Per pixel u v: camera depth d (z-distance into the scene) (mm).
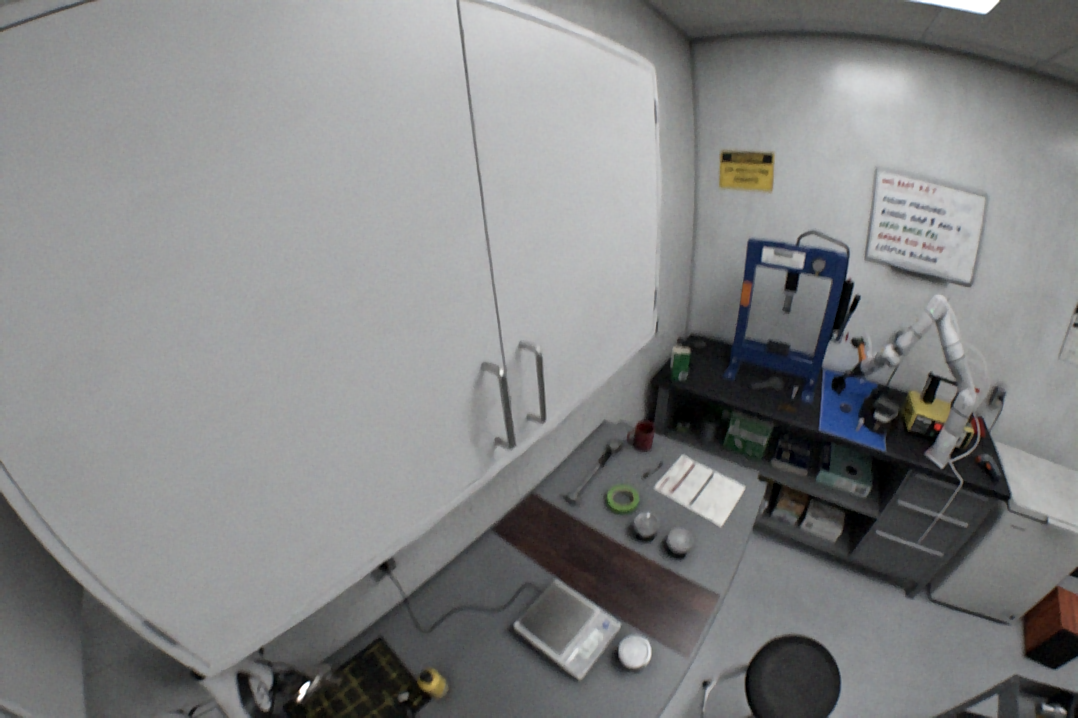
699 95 1563
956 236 909
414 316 373
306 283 281
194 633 237
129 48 115
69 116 102
